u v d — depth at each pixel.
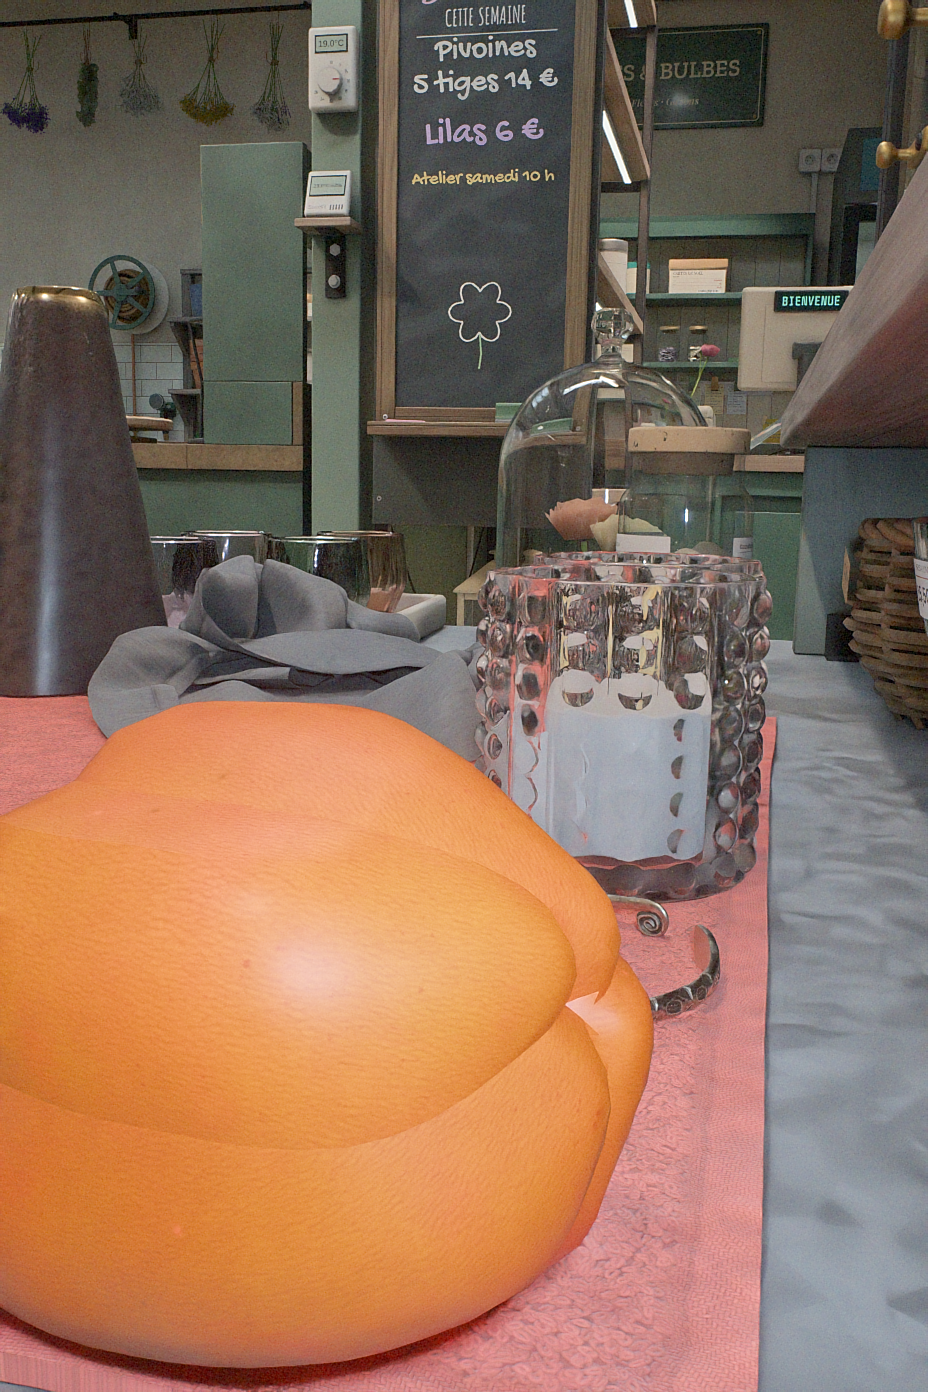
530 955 0.128
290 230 1.975
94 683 0.554
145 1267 0.127
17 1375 0.152
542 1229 0.130
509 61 1.838
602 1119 0.136
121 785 0.148
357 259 1.940
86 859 0.132
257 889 0.122
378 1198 0.121
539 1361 0.152
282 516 2.064
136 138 5.561
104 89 5.556
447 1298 0.125
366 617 0.703
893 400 0.395
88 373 0.600
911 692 0.566
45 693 0.590
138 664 0.576
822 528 0.822
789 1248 0.183
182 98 5.489
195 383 5.526
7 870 0.136
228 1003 0.118
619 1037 0.142
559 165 1.847
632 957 0.283
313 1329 0.123
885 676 0.583
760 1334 0.164
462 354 1.921
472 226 1.887
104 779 0.152
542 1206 0.129
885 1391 0.154
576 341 1.879
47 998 0.128
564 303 1.877
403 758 0.143
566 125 1.836
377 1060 0.119
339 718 0.153
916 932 0.315
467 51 1.847
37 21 5.385
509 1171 0.127
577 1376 0.150
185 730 0.155
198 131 5.497
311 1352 0.127
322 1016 0.118
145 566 0.621
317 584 0.675
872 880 0.356
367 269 1.976
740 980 0.271
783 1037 0.253
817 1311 0.169
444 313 1.917
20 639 0.589
